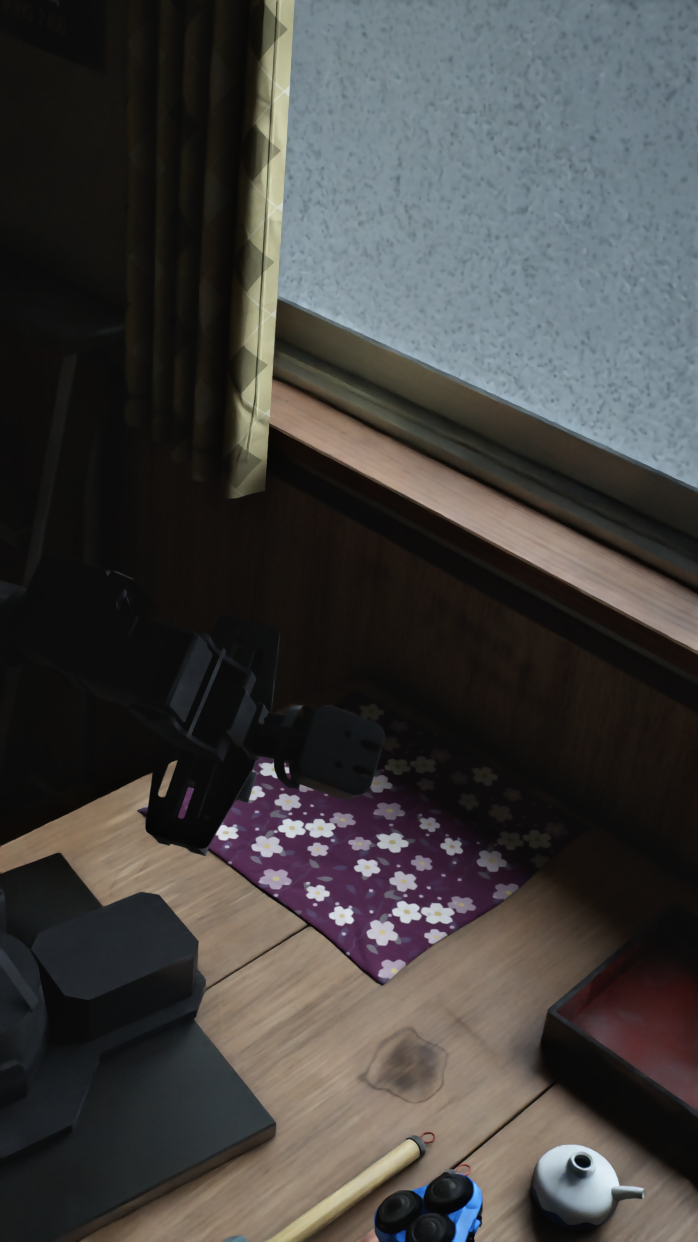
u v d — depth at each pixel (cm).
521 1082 116.8
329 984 123.6
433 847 139.3
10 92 177.9
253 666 97.0
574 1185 105.1
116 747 209.6
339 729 89.7
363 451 156.7
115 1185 103.6
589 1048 116.3
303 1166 108.2
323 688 159.7
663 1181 110.2
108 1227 102.5
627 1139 113.1
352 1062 116.8
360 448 157.3
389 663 162.0
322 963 125.5
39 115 175.3
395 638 159.9
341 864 136.1
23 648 86.1
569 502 148.2
